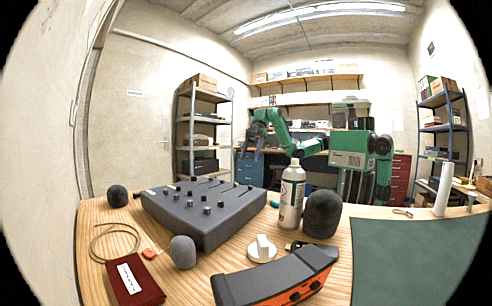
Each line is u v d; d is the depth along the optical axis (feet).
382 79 5.964
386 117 6.161
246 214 1.002
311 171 9.050
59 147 0.560
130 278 0.340
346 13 4.206
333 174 8.406
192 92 5.462
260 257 0.633
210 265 0.602
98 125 3.257
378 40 5.191
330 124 8.381
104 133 3.464
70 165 0.889
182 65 6.224
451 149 1.476
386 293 0.220
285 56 9.663
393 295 0.185
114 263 0.379
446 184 0.431
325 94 8.380
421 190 4.142
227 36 7.718
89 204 0.891
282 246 0.764
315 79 8.340
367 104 1.860
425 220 0.517
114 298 0.236
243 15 5.973
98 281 0.269
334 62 7.704
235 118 10.023
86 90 2.752
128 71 3.822
